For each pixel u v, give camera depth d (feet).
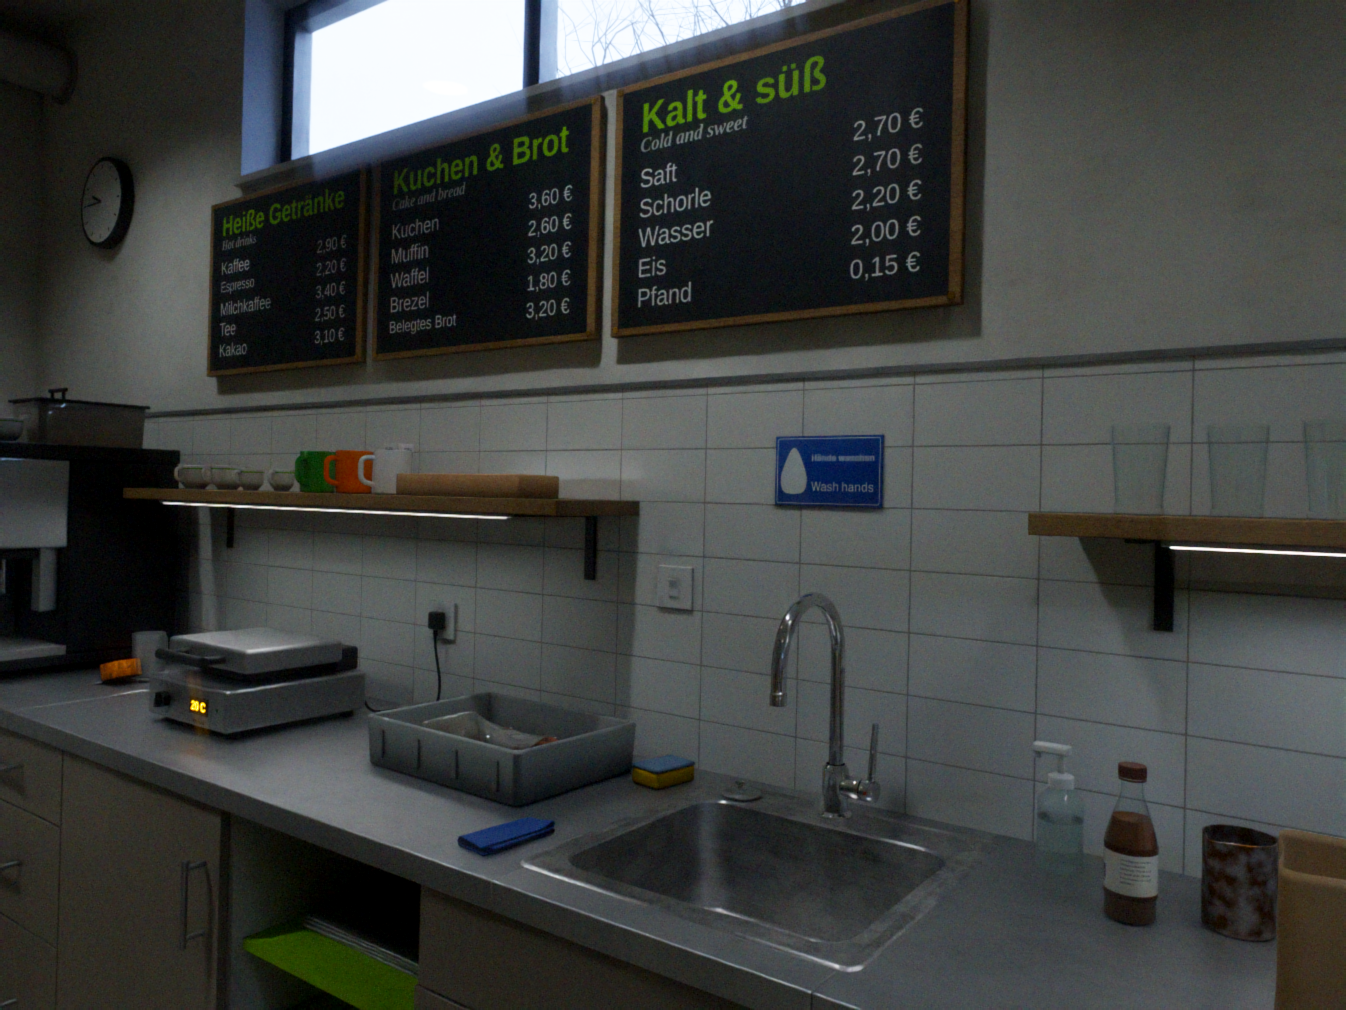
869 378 5.355
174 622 9.221
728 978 3.467
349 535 7.989
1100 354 4.655
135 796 6.068
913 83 5.170
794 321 5.670
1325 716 4.121
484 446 7.095
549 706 6.276
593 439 6.495
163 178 9.923
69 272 11.113
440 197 7.325
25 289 11.483
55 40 11.445
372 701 7.635
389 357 7.637
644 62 6.254
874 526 5.321
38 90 11.060
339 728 6.745
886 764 5.253
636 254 6.229
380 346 7.701
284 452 8.544
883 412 5.304
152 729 6.594
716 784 5.602
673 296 6.054
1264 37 4.328
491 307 6.985
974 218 5.068
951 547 5.070
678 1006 3.668
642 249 6.202
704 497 5.971
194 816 5.666
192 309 9.546
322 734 6.569
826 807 5.056
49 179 11.464
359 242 7.885
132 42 10.359
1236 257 4.374
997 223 4.998
